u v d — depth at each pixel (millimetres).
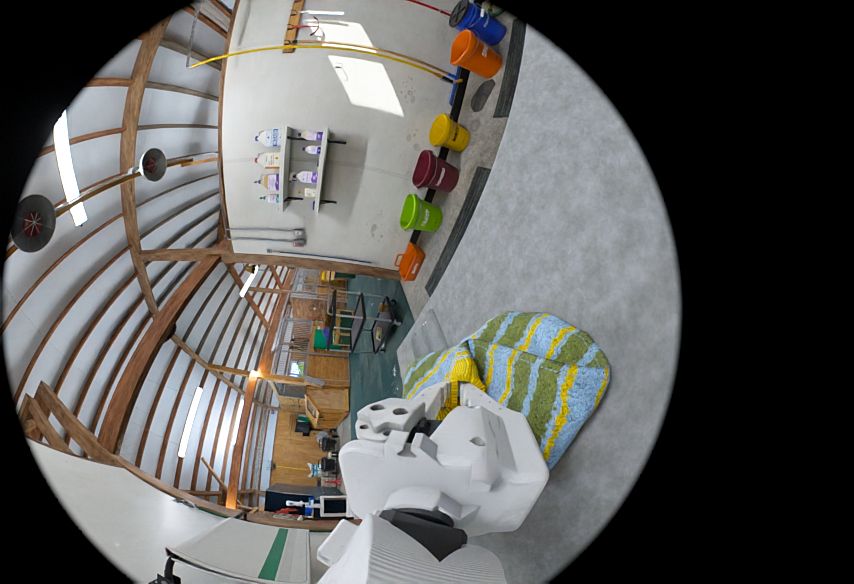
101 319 1437
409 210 1633
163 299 3218
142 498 260
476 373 93
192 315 4481
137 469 475
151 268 2580
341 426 5526
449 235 1367
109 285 1518
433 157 1062
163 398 2981
